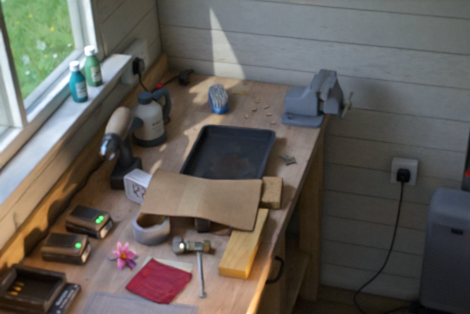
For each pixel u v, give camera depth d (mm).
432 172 2705
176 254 1983
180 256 1976
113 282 1907
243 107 2558
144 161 2326
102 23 2285
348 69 2580
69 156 2198
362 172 2790
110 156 2030
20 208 1983
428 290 2684
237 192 2118
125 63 2308
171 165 2304
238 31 2620
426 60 2482
